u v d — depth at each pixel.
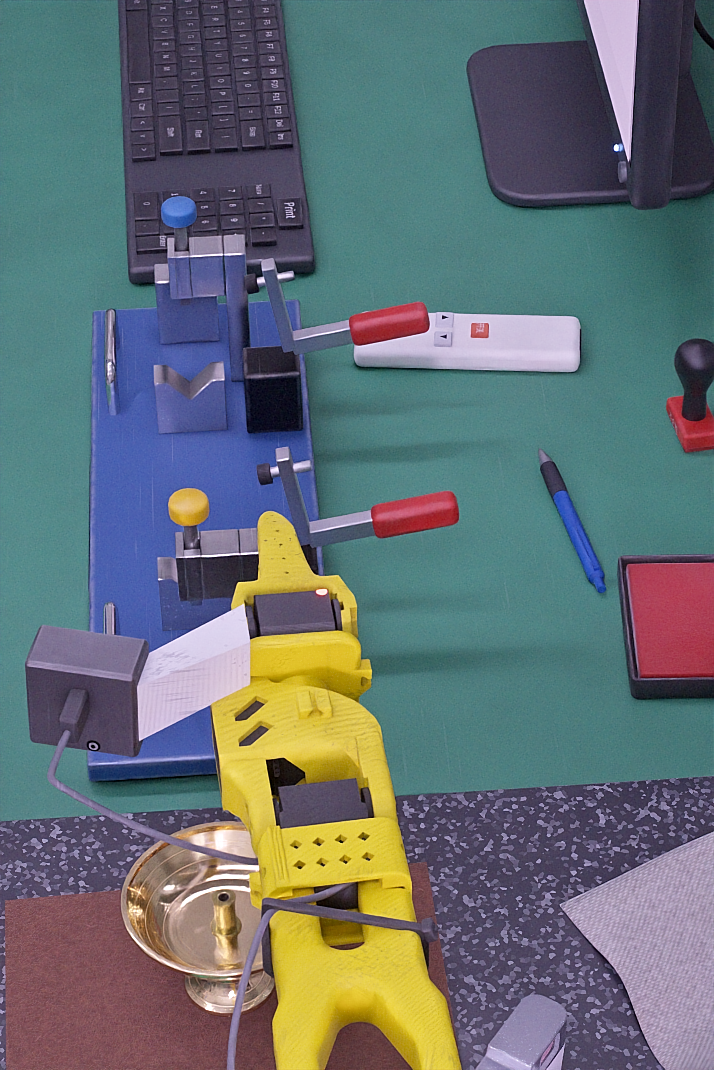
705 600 1.571
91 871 1.327
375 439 1.718
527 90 2.021
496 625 1.579
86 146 1.998
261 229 1.870
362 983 0.920
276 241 1.861
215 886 1.260
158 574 1.529
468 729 1.513
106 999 1.260
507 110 2.000
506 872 1.320
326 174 1.961
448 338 1.768
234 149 1.956
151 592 1.578
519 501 1.667
